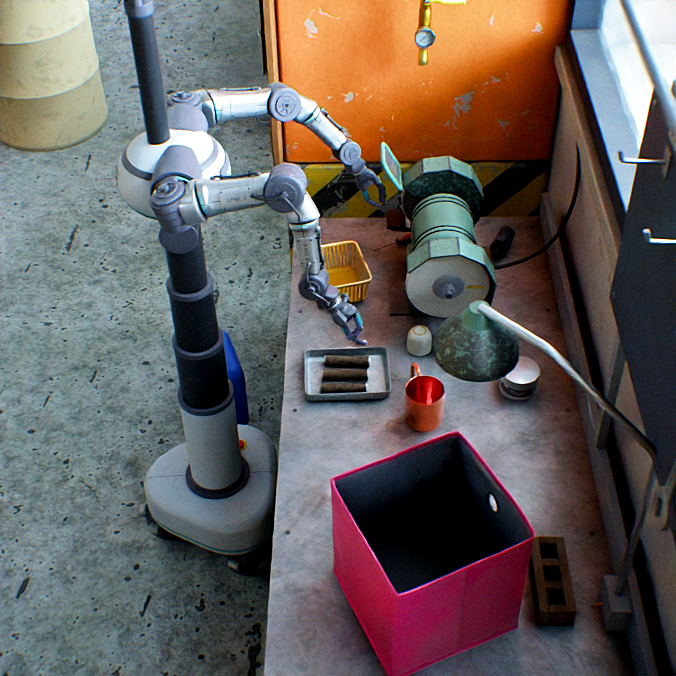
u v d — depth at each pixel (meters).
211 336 2.657
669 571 1.891
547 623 1.982
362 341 2.322
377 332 2.591
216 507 2.990
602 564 2.085
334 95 2.898
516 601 1.920
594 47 2.638
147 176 2.255
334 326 2.610
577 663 1.931
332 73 2.853
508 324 1.704
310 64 2.836
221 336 2.708
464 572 1.765
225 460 2.942
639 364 1.779
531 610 2.014
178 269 2.497
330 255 2.732
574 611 1.953
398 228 2.738
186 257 2.471
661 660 1.943
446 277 2.446
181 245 2.415
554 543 2.065
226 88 2.493
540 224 2.889
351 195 3.125
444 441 1.980
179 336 2.649
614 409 1.672
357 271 2.718
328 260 2.799
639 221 1.776
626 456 2.193
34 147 4.811
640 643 1.872
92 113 4.856
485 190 3.103
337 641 1.976
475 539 2.053
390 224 2.745
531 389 2.394
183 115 2.362
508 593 1.890
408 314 2.494
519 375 2.386
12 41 4.453
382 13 2.732
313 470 2.278
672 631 1.874
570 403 2.402
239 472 3.032
